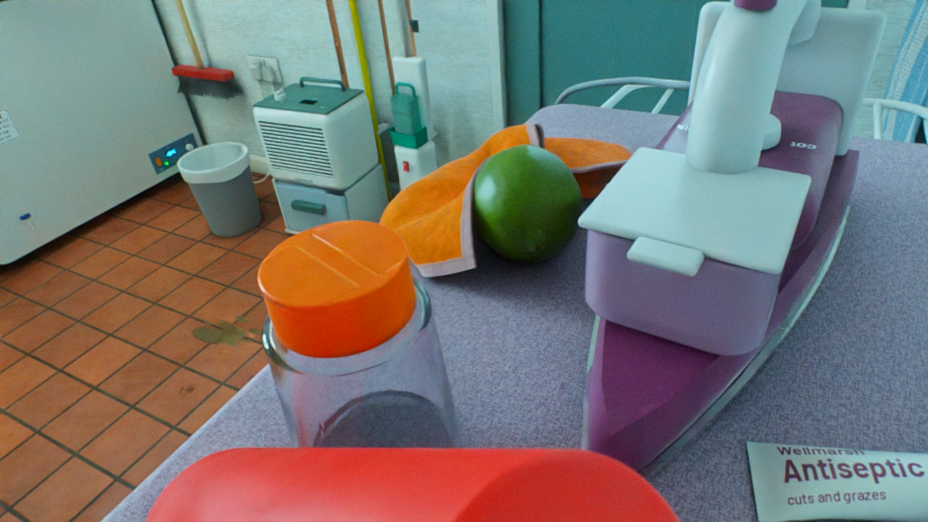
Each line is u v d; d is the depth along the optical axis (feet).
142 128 7.510
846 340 0.893
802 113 1.052
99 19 6.773
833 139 1.004
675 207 0.747
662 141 1.024
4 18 5.968
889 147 1.382
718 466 0.736
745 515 0.682
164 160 7.865
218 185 6.423
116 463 4.360
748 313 0.692
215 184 6.406
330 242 0.616
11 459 4.459
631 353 0.769
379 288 0.549
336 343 0.556
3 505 4.134
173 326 5.611
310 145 5.796
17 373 5.234
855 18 1.034
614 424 0.680
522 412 0.828
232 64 7.356
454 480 0.251
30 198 6.539
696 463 0.742
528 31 5.445
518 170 0.992
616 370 0.747
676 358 0.756
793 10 0.790
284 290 0.554
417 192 1.255
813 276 0.985
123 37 7.056
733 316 0.698
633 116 1.636
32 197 6.554
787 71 1.131
